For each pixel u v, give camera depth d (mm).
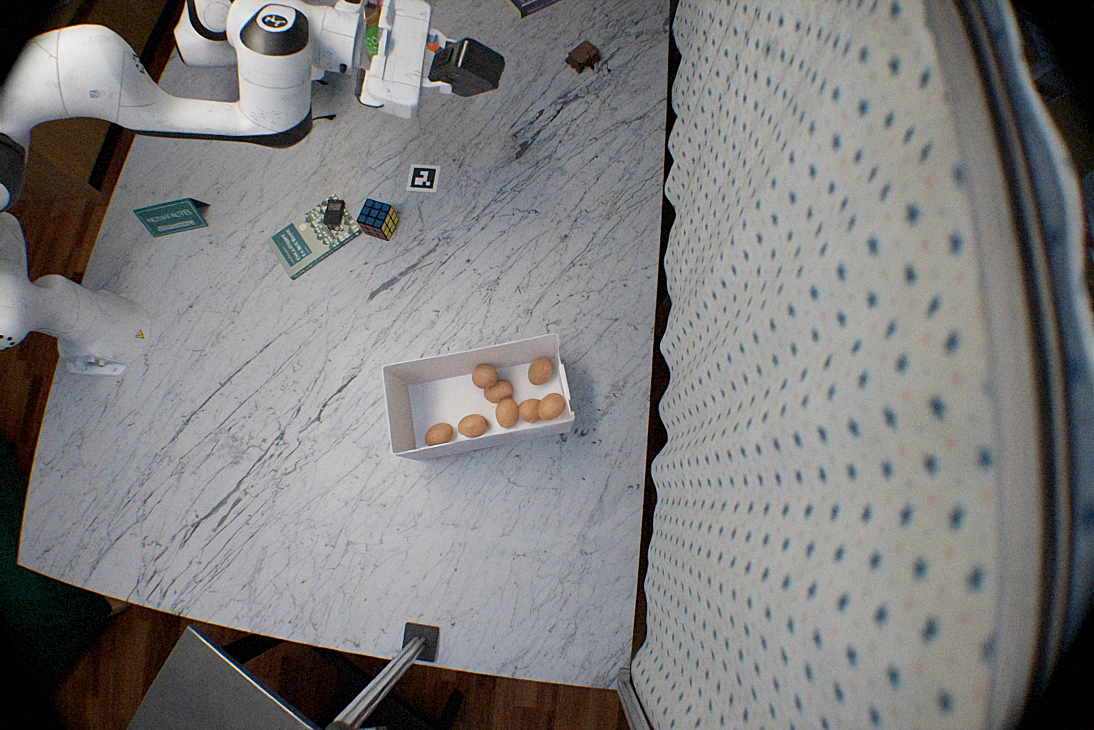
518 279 1070
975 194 185
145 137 1183
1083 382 165
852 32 352
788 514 428
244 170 1148
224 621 915
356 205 1118
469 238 1094
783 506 444
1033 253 167
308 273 1081
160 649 1600
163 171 1156
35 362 1857
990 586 200
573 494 964
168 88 1219
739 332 563
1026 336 157
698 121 874
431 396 1006
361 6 713
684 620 668
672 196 1086
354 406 1011
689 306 806
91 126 1904
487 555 940
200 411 1013
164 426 1007
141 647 1600
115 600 1548
